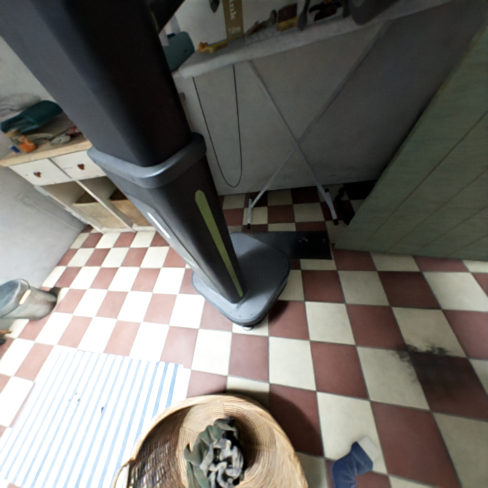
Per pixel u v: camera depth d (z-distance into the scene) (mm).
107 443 750
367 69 784
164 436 650
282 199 1348
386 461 571
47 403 892
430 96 839
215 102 957
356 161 1152
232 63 529
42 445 797
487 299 744
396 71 780
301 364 759
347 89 850
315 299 894
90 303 1195
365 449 581
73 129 920
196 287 805
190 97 950
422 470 547
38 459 771
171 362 877
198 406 756
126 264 1326
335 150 1105
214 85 894
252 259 823
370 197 674
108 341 1013
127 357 936
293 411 683
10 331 1197
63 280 1379
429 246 818
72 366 971
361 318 805
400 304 802
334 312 843
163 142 180
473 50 342
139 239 1454
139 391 832
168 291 1112
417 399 631
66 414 845
